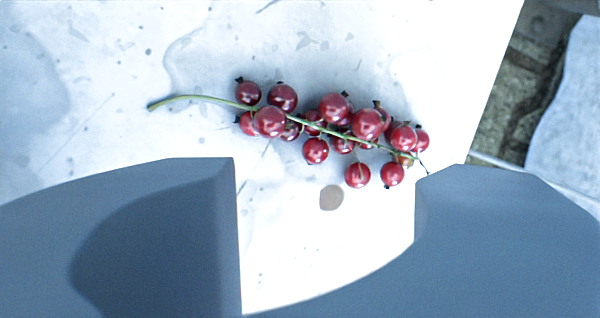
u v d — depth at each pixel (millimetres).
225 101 249
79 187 123
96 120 235
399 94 288
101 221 107
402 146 275
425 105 295
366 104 282
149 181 129
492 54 306
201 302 135
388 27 280
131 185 125
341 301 90
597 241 109
